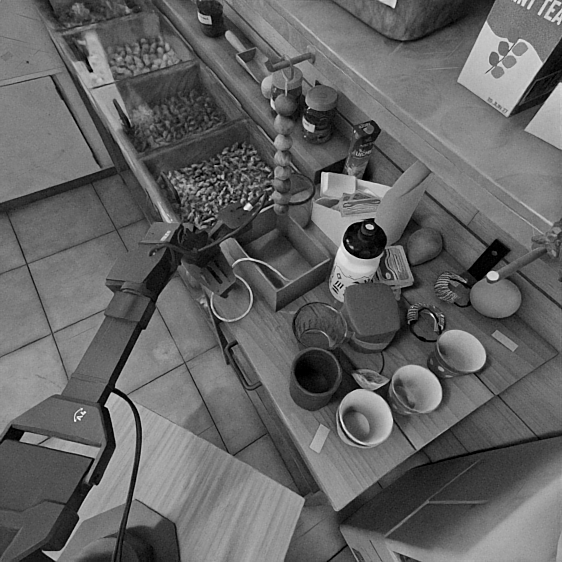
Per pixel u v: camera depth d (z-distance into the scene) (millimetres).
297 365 611
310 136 908
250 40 1147
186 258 610
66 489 367
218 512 716
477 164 371
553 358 724
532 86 378
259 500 725
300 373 669
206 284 626
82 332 1627
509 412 900
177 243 532
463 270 792
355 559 1249
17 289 1731
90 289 1734
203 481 740
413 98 422
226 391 1501
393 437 625
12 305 1691
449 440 1203
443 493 792
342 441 620
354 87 462
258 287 748
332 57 473
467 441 1115
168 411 1463
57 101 1651
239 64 1085
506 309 685
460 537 533
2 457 385
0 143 1667
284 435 1034
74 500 372
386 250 724
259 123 1022
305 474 989
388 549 776
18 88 1554
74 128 1763
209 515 714
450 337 651
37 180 1860
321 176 830
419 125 402
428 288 769
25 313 1671
